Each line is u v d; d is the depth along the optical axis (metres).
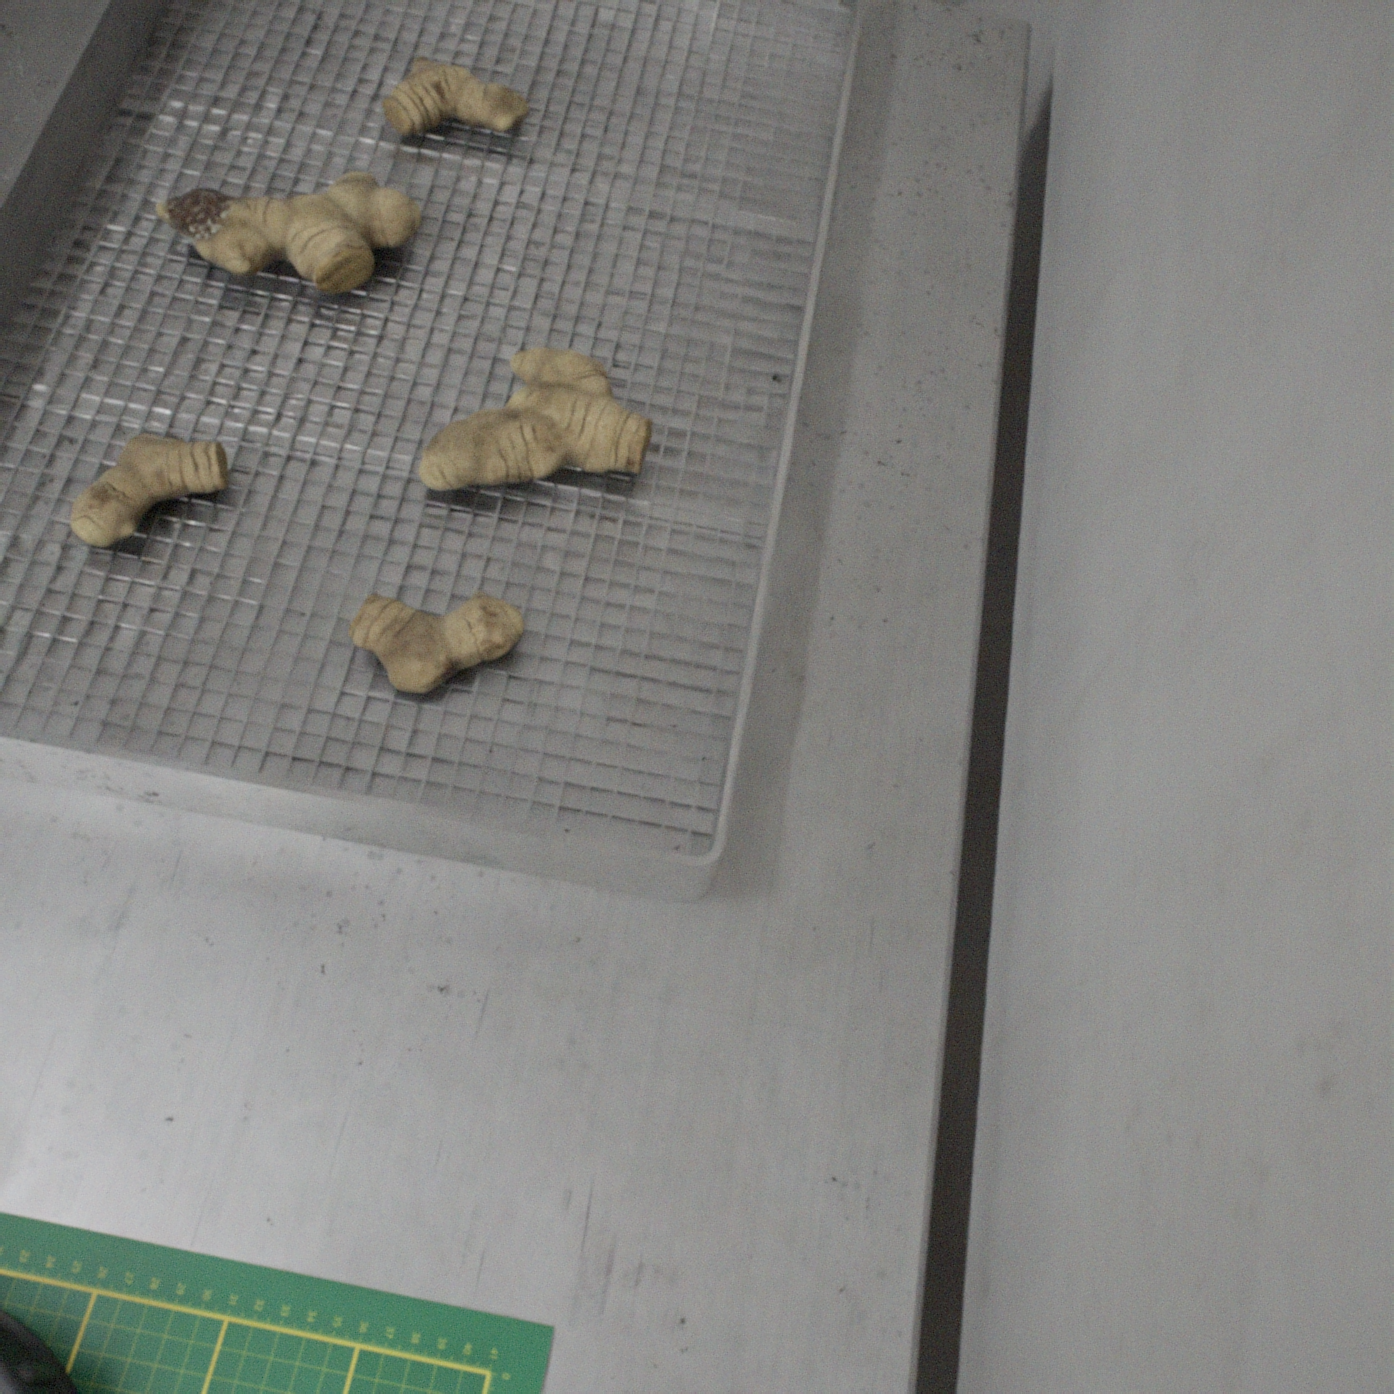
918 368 0.740
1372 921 0.322
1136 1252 0.422
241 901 0.584
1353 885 0.334
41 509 0.654
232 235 0.695
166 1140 0.541
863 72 0.833
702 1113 0.565
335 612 0.641
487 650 0.622
